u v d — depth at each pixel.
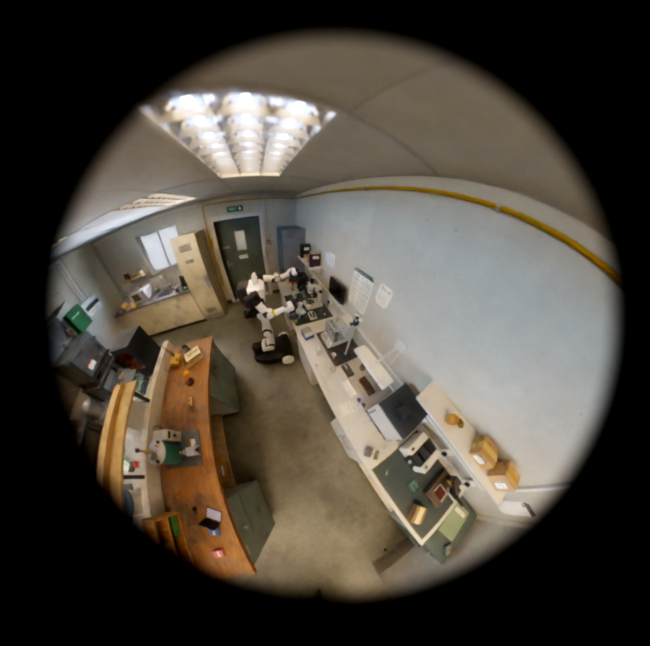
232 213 1.937
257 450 1.143
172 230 1.472
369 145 0.347
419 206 0.597
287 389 1.852
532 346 0.265
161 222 1.204
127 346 0.478
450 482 0.460
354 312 1.539
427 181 0.488
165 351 0.903
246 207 2.003
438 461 0.664
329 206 1.401
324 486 0.949
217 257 2.290
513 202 0.210
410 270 0.806
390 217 0.799
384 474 0.642
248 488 0.621
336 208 1.298
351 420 0.975
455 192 0.401
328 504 0.782
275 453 1.168
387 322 1.118
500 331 0.401
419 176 0.508
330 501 0.812
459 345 0.609
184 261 1.598
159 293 1.715
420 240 0.678
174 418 0.596
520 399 0.289
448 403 0.654
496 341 0.421
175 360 0.917
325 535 0.480
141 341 0.653
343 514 0.692
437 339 0.737
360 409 1.053
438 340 0.731
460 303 0.571
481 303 0.470
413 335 0.905
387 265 0.966
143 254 1.251
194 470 0.393
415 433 0.859
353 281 1.406
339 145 0.381
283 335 2.312
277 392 1.789
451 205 0.448
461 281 0.540
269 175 0.850
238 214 2.001
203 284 2.046
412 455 0.654
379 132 0.247
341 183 1.088
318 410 1.688
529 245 0.220
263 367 2.047
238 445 1.121
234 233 2.317
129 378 0.446
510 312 0.350
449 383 0.682
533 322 0.260
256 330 2.600
